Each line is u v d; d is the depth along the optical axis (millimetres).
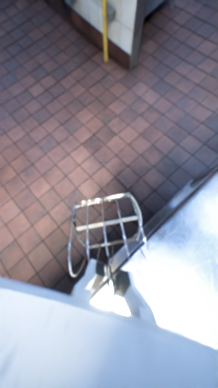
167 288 273
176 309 264
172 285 274
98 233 1178
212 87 1523
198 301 266
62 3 1852
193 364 97
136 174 1306
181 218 307
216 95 1493
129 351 88
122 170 1327
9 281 95
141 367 85
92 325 91
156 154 1351
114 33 1546
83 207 1248
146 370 85
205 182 331
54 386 69
